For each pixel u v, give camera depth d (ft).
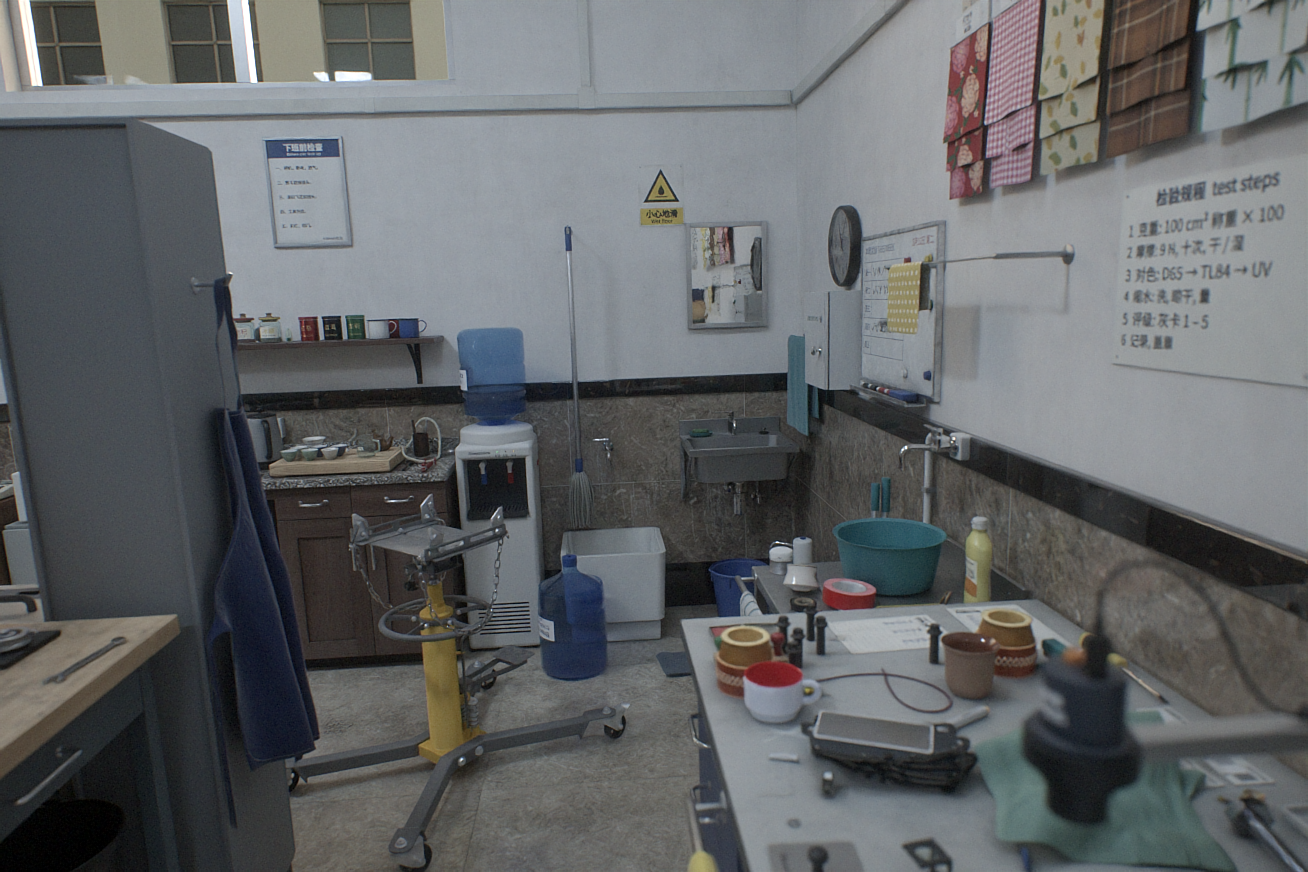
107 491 5.352
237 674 5.765
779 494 12.534
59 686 4.348
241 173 11.355
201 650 5.537
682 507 12.541
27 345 5.163
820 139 10.608
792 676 4.282
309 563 10.626
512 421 11.476
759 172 11.830
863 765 3.617
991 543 5.851
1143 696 4.260
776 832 3.281
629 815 7.668
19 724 3.956
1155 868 3.012
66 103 10.972
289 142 11.306
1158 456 4.480
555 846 7.268
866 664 4.727
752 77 11.600
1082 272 5.096
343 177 11.414
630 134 11.618
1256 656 3.785
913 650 4.889
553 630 10.303
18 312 5.126
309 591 10.690
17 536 10.383
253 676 5.892
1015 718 4.084
